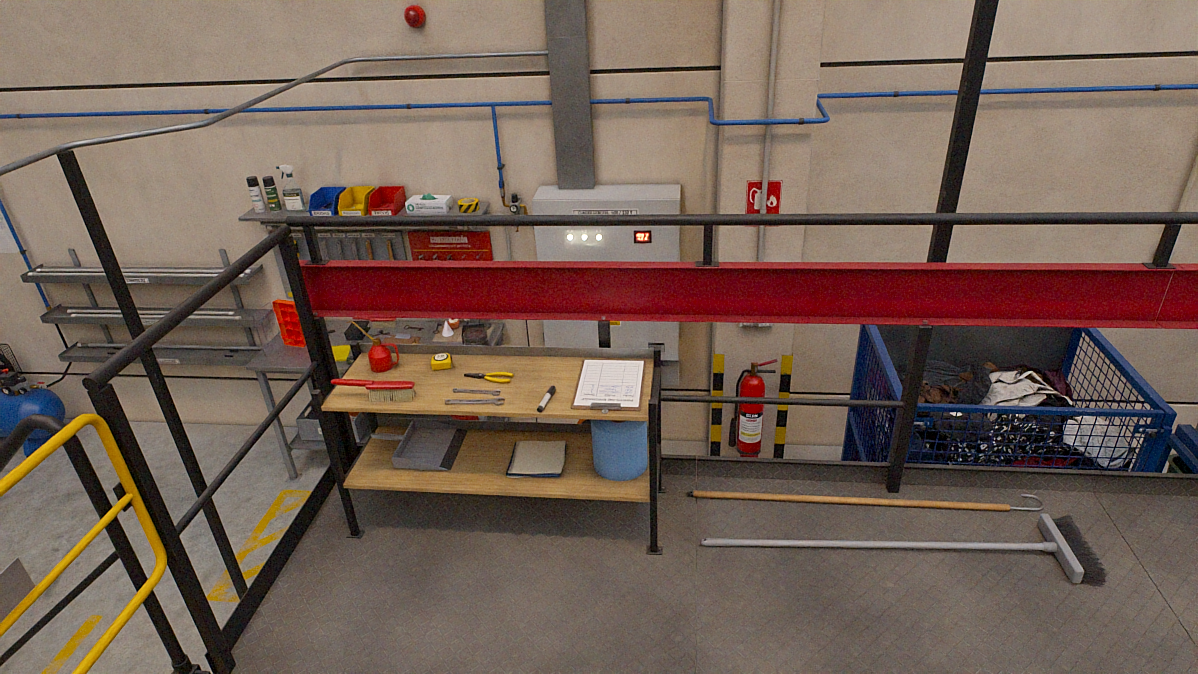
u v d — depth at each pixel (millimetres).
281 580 2640
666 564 2613
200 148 4420
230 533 4503
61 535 4564
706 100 3858
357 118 4209
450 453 2792
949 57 3680
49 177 4644
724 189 3641
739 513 2812
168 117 4347
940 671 2201
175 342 5172
